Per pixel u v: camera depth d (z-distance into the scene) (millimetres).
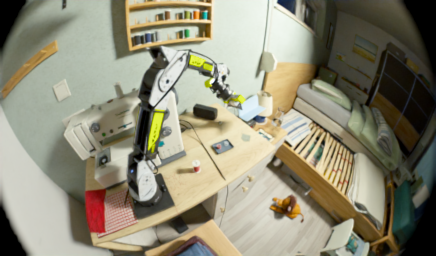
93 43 293
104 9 235
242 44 739
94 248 369
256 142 619
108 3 229
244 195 897
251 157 549
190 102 777
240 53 775
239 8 560
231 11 553
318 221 792
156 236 757
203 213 970
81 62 297
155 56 257
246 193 892
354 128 959
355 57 1682
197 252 340
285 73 1186
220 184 450
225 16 558
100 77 393
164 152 475
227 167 509
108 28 300
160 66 298
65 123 343
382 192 426
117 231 261
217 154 559
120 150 422
